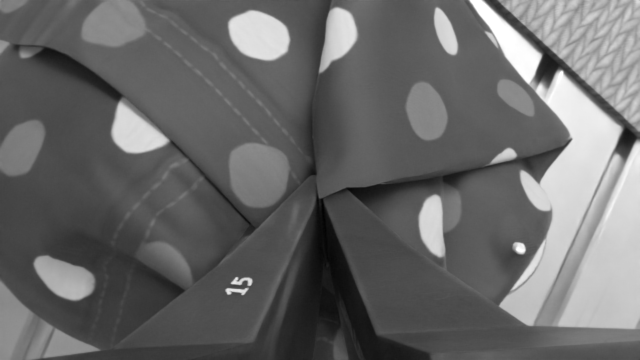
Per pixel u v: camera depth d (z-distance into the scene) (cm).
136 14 10.2
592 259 20.1
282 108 10.6
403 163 9.9
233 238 10.0
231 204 10.4
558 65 19.3
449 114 11.3
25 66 11.3
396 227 10.7
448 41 12.9
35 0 11.7
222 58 10.4
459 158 10.9
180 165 9.8
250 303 6.0
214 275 6.7
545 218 12.4
